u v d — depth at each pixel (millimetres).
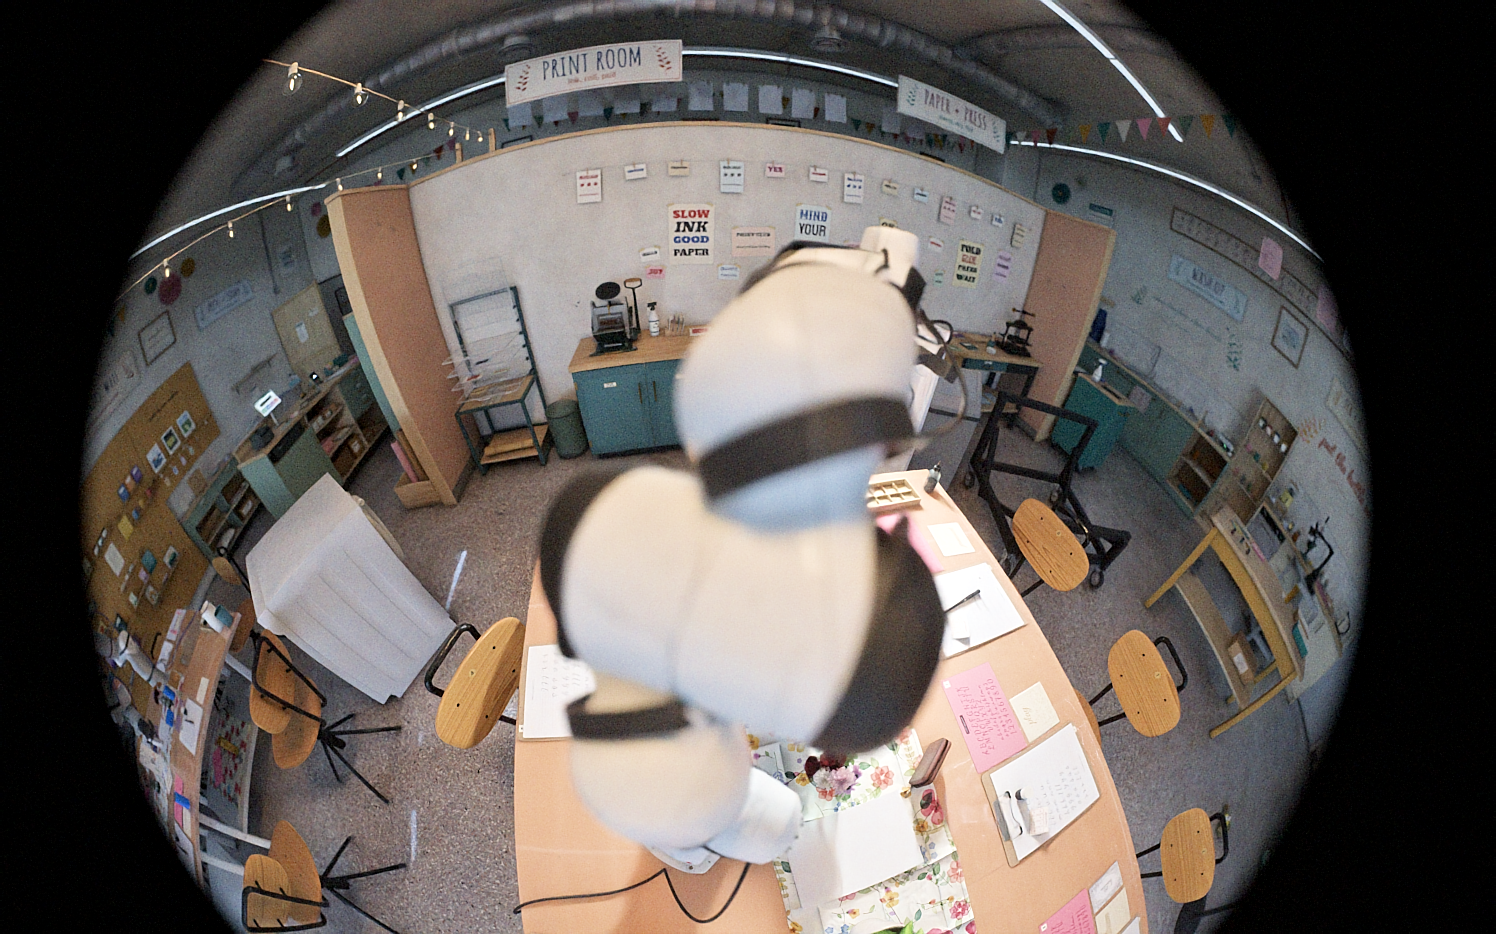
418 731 1200
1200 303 1515
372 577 1129
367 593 1109
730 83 1863
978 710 683
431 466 2032
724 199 1908
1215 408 1736
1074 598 1680
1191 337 1829
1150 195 1465
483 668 791
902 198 1960
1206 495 1853
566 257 1986
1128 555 1874
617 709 149
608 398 2228
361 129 1323
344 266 1034
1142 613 1512
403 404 1694
